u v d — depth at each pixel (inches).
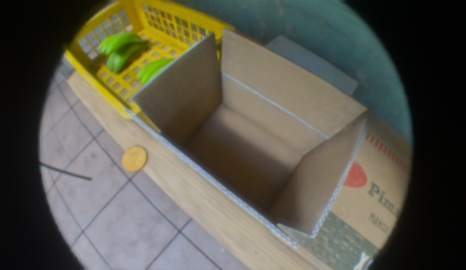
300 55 18.73
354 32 15.68
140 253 21.91
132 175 25.98
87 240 22.18
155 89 10.63
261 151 17.97
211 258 21.86
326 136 13.19
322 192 8.58
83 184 25.33
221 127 19.01
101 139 28.26
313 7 16.69
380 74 16.94
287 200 12.33
